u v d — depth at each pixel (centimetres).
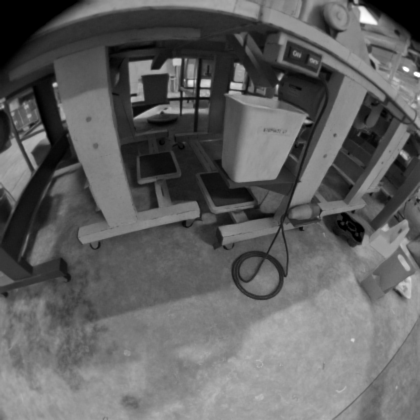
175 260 73.0
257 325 62.0
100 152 39.6
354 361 55.0
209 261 74.7
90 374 43.0
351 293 73.5
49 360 40.7
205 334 58.2
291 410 44.6
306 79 41.9
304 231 91.9
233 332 59.7
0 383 24.9
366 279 73.9
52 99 55.8
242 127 34.8
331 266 81.1
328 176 136.0
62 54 14.3
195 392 46.6
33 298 51.6
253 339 58.9
